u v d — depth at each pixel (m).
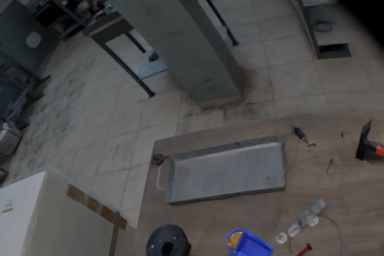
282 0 1.863
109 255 1.862
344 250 0.539
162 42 1.551
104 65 3.439
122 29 1.847
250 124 0.802
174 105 2.325
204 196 0.834
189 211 0.856
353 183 0.554
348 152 0.575
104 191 2.516
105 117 2.921
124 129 2.640
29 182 1.589
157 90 2.541
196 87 1.878
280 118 0.737
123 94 2.874
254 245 0.691
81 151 2.972
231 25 2.206
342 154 0.587
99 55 3.683
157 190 0.960
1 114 4.580
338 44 1.401
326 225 0.584
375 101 1.175
